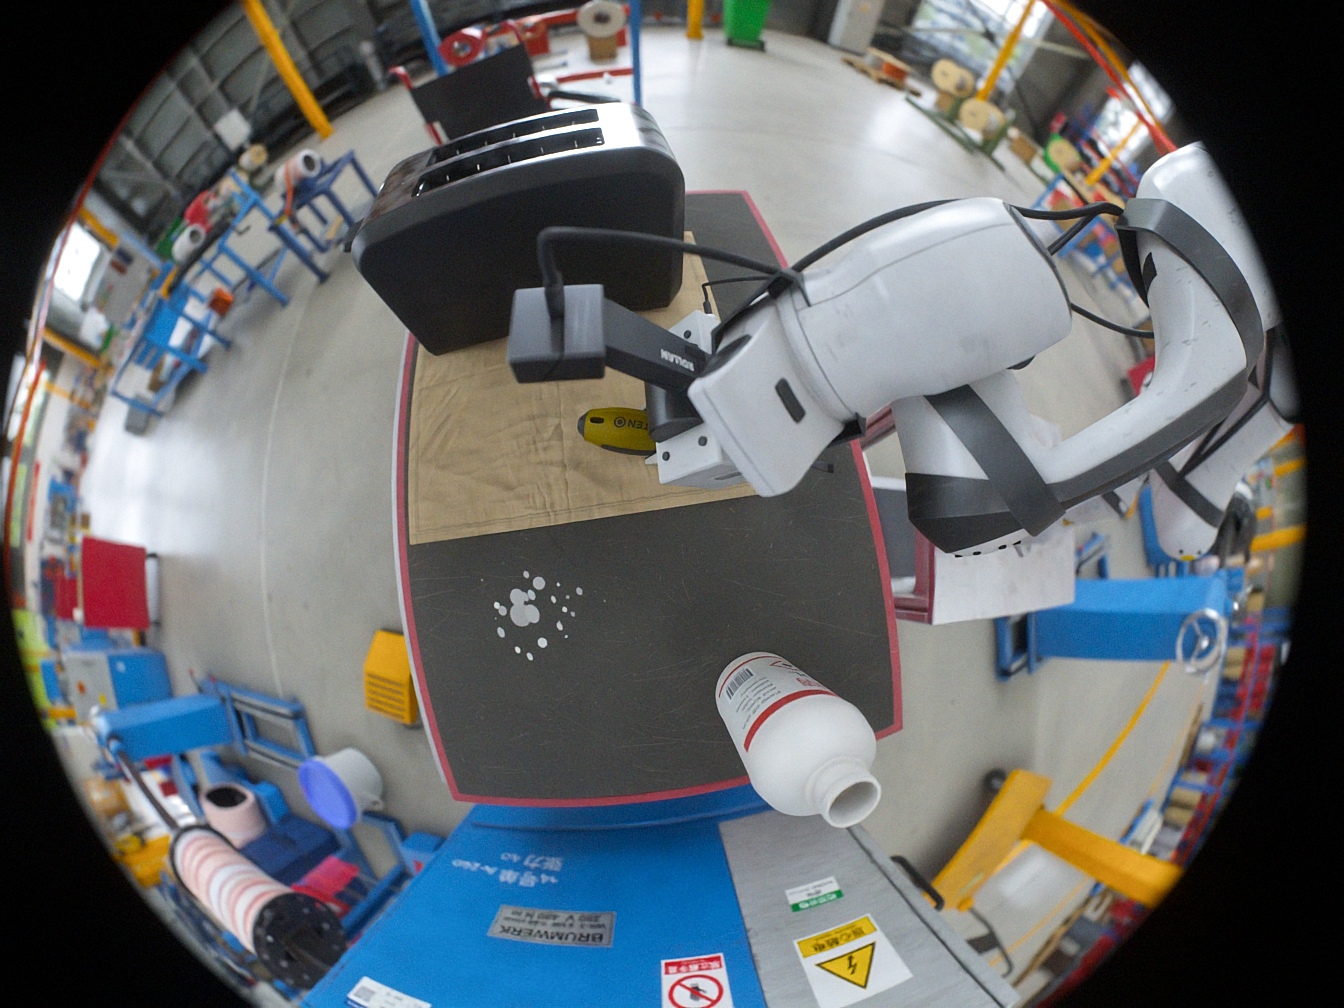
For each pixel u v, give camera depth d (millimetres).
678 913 236
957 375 122
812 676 279
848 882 221
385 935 126
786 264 366
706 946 178
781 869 281
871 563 297
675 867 324
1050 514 118
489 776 259
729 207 384
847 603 291
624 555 301
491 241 213
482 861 326
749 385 146
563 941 190
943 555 432
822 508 307
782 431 154
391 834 854
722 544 302
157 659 841
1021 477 125
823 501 309
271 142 2099
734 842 358
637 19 731
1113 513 233
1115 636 525
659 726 272
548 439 319
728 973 134
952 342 109
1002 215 73
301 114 2113
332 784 711
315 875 500
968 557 431
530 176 174
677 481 241
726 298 350
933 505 171
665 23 2921
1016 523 134
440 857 316
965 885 614
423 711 295
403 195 171
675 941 190
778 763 138
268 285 1233
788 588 294
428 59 2436
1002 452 133
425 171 177
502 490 310
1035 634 932
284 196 826
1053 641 830
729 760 265
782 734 146
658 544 302
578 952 174
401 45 1847
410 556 300
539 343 143
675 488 310
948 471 162
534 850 369
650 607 292
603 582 296
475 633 287
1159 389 52
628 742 269
